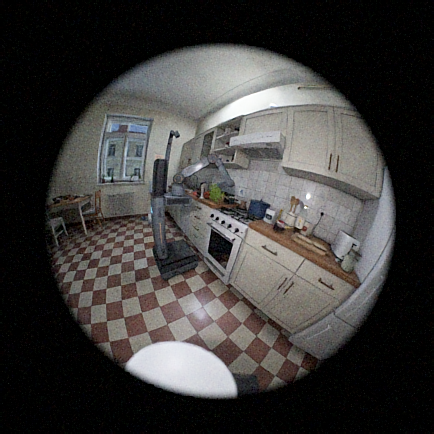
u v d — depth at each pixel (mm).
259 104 919
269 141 652
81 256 634
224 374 94
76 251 620
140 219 2235
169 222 2453
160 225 861
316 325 315
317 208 764
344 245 381
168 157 865
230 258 969
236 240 886
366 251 230
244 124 917
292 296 546
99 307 353
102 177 1310
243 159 1221
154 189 733
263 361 317
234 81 769
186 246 1346
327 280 363
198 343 473
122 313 457
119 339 238
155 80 569
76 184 826
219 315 763
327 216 689
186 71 534
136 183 1994
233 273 1016
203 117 1983
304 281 485
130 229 1728
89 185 1112
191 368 102
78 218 1051
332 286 328
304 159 585
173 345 162
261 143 730
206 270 1323
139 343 304
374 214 210
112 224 1659
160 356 111
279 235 654
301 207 832
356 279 211
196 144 1792
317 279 416
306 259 486
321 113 315
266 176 1163
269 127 725
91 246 890
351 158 282
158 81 616
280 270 628
